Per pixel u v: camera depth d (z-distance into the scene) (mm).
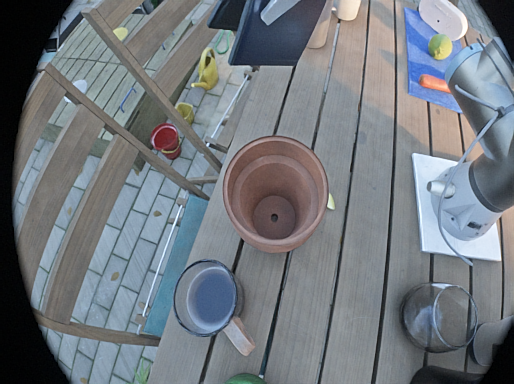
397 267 381
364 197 427
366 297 364
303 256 386
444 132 489
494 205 312
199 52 713
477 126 311
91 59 1240
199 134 1355
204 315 303
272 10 173
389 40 601
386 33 612
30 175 1242
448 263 384
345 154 460
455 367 321
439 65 567
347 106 506
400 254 389
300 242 282
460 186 357
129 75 1179
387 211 418
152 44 585
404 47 593
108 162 515
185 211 682
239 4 198
